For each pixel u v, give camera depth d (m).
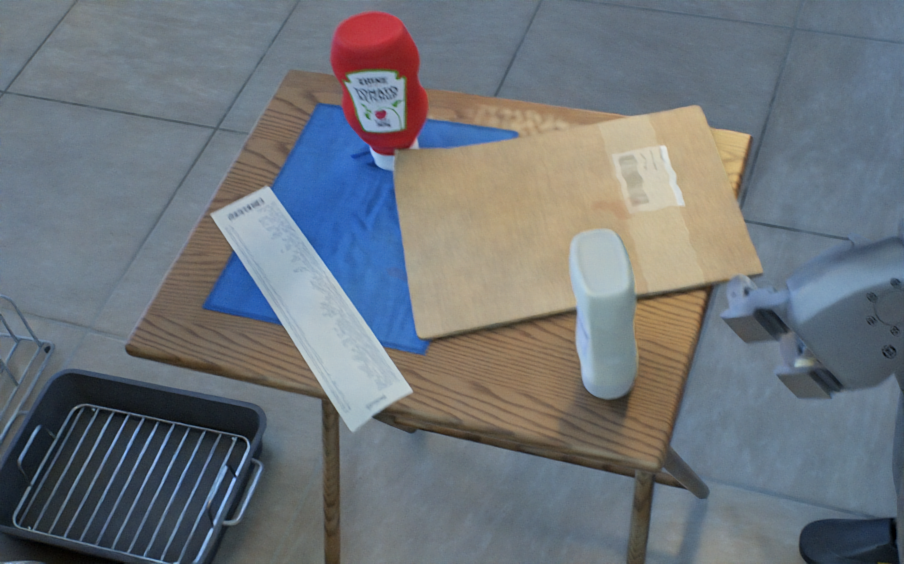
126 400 1.906
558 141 1.223
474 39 2.354
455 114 1.271
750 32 2.272
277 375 1.099
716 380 1.830
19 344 2.036
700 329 1.079
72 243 2.160
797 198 2.020
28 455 1.861
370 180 1.228
